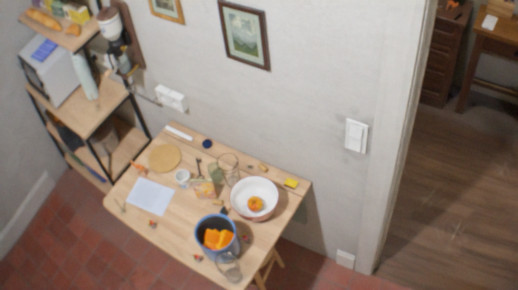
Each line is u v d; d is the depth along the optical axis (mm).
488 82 3109
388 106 1287
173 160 1834
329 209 1895
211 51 1528
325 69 1328
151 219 1607
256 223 1634
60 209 2327
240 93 1613
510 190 2611
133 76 1955
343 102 1388
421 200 2576
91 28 1683
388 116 1315
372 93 1305
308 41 1283
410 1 1024
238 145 1881
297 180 1797
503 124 3049
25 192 2140
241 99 1636
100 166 1941
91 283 1956
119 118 2411
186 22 1487
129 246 2225
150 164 1809
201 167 1827
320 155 1641
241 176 1802
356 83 1308
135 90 2041
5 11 1720
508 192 2601
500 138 2948
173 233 1570
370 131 1422
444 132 2993
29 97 2114
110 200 1652
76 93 1990
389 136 1372
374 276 2197
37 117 2224
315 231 2119
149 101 1883
